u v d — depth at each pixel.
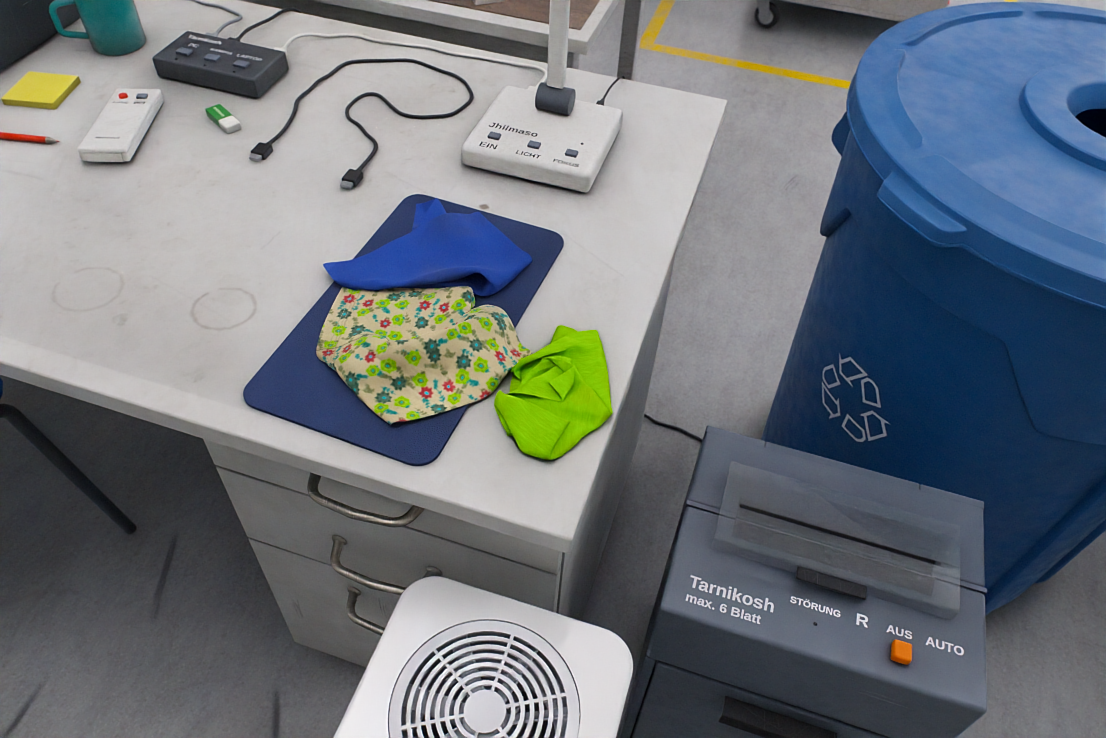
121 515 1.538
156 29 1.348
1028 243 0.916
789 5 3.168
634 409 1.369
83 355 0.885
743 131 2.586
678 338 1.988
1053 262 0.899
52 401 1.795
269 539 1.117
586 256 1.020
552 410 0.845
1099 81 1.129
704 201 2.344
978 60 1.183
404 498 0.805
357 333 0.905
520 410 0.827
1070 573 1.611
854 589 0.957
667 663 1.060
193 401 0.850
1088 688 1.463
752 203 2.346
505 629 0.850
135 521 1.611
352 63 1.299
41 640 1.451
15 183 1.073
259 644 1.460
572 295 0.974
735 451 1.106
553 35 1.083
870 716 0.979
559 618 0.858
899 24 1.247
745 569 0.992
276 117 1.194
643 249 1.033
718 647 0.978
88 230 1.018
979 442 1.154
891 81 1.123
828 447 1.390
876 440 1.281
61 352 0.887
